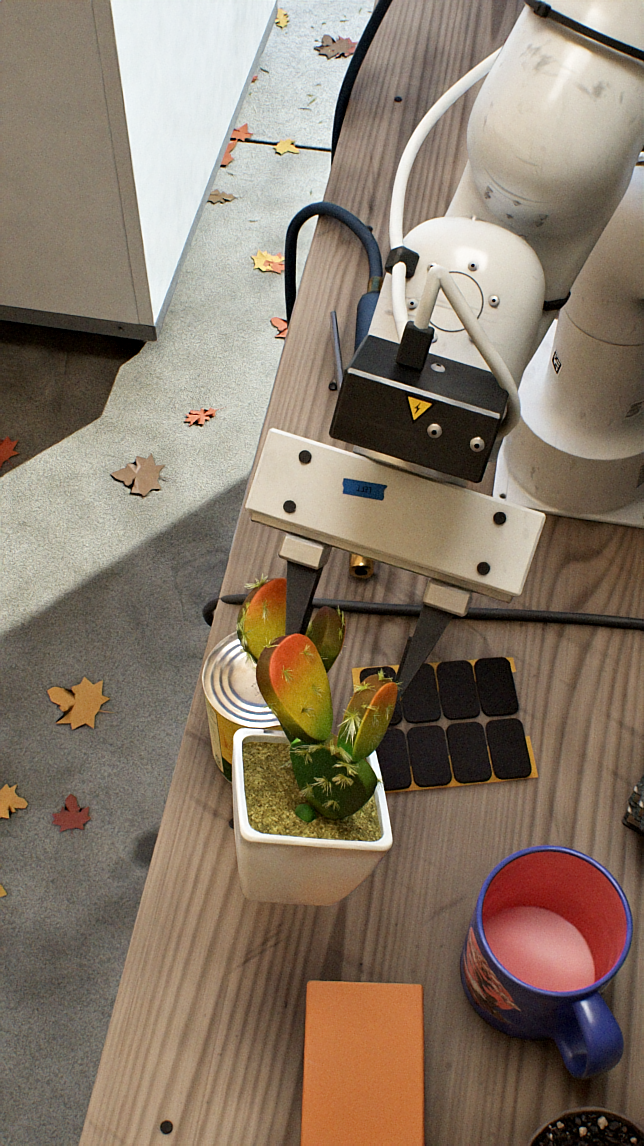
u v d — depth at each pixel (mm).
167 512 2089
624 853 870
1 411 2206
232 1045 799
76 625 1970
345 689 938
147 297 2080
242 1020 807
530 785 897
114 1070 789
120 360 2271
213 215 2482
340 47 2782
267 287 2375
